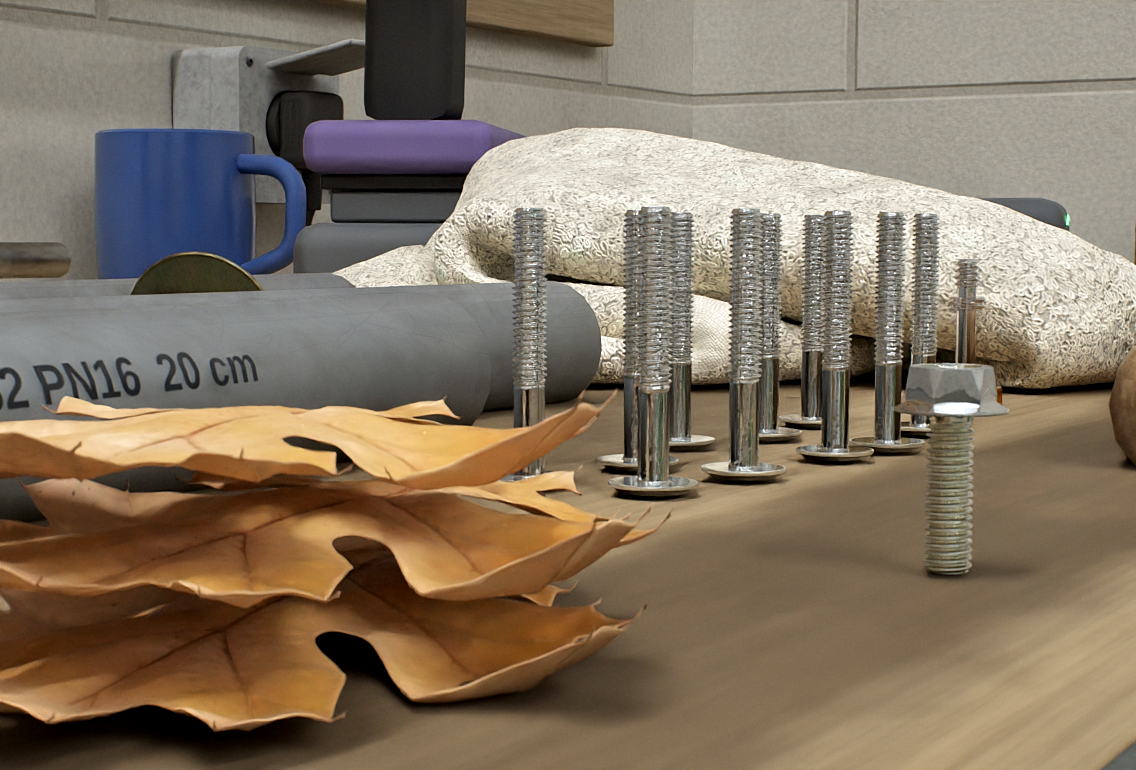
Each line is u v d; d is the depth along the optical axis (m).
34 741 0.157
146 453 0.162
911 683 0.181
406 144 0.685
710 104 1.531
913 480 0.325
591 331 0.468
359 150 0.688
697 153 0.561
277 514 0.188
